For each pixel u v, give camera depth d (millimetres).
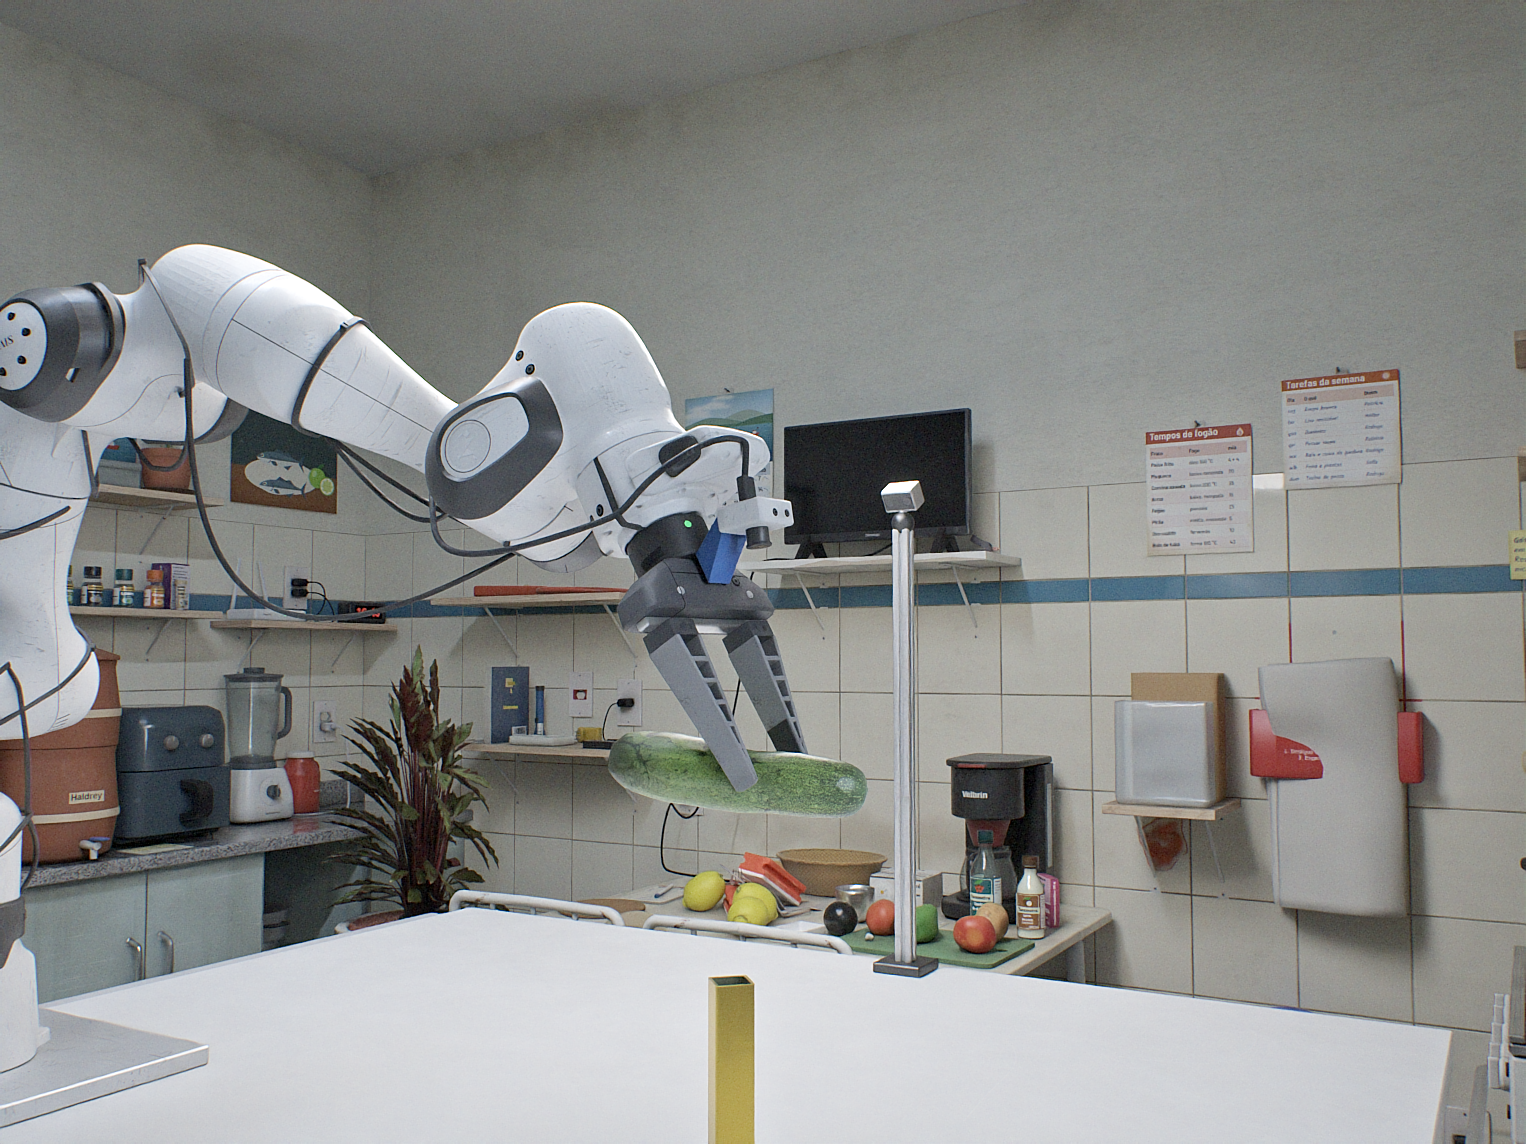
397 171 3908
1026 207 2888
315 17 2979
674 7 2934
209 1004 1393
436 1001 1405
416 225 3856
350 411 1012
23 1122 1038
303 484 3698
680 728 3286
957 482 2799
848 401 3092
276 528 3619
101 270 3198
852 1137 1005
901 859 1549
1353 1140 998
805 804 802
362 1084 1131
